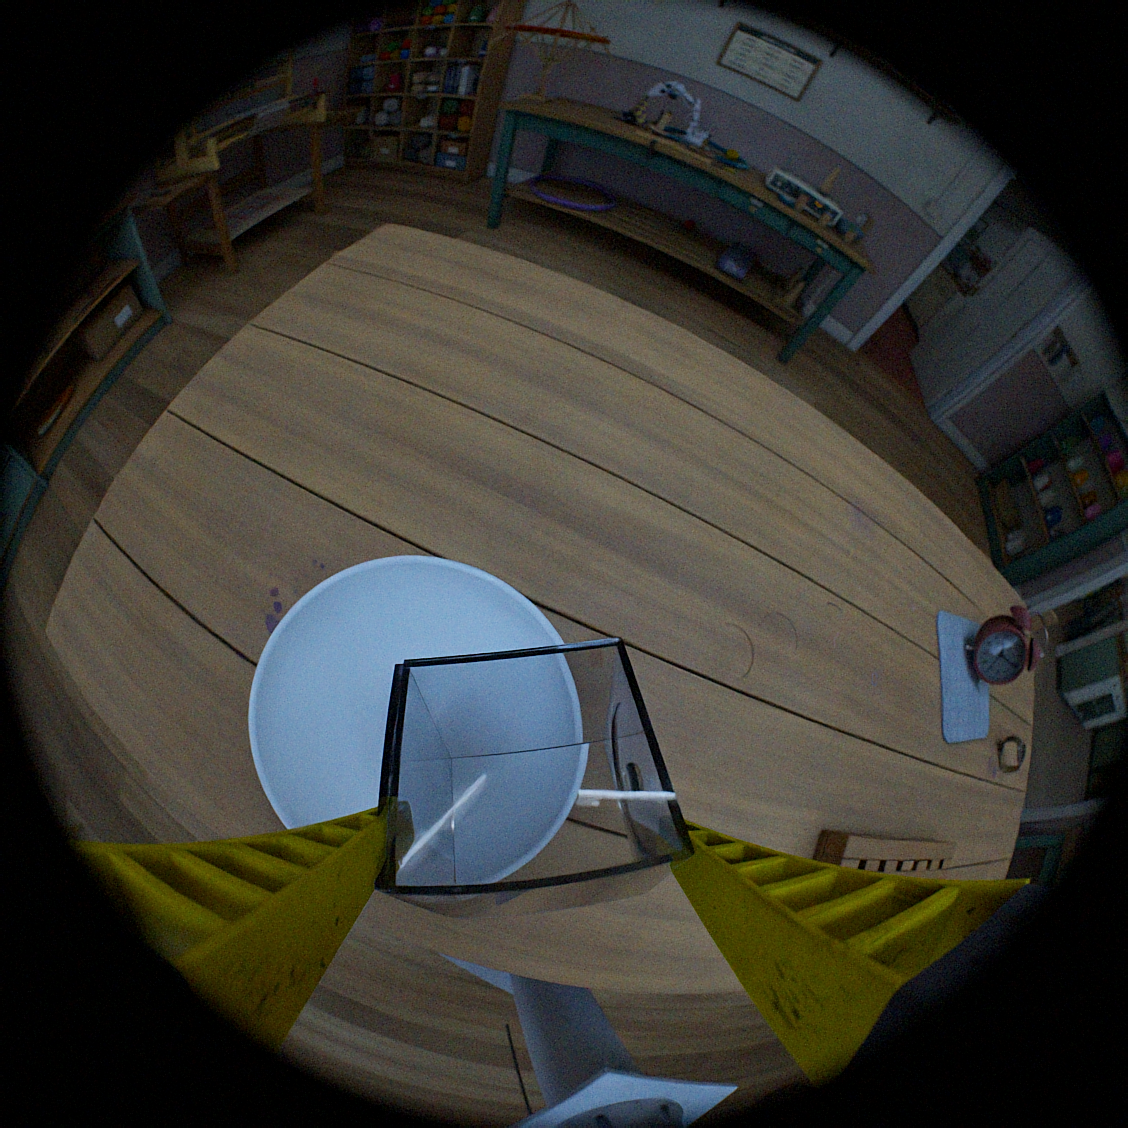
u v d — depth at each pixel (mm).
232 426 353
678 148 1153
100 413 901
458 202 1875
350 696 291
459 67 1183
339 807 248
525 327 504
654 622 395
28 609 553
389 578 303
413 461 393
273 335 407
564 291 555
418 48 1027
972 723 467
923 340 2611
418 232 548
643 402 500
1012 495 2079
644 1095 157
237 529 321
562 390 474
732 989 260
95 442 865
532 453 431
